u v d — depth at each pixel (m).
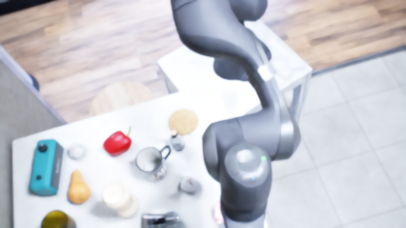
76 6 2.642
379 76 2.089
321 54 2.204
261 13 1.077
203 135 0.687
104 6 2.609
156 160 1.188
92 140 1.257
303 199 1.822
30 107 1.546
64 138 1.273
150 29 2.457
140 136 1.242
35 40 2.535
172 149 1.206
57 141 1.203
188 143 1.209
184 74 1.421
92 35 2.494
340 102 2.043
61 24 2.577
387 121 1.958
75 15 2.601
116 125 1.273
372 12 2.304
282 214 1.800
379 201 1.775
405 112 1.970
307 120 2.016
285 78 1.359
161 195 1.138
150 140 1.230
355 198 1.794
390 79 2.072
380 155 1.878
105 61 2.376
